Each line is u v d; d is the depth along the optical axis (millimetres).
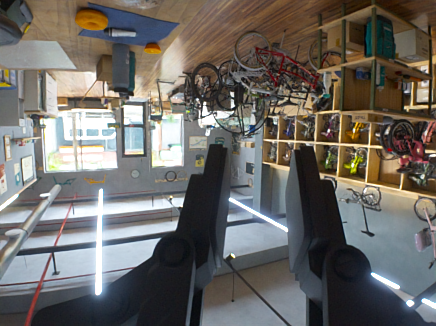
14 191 4225
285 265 5218
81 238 6299
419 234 3464
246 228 7265
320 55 2461
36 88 3963
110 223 7357
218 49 3672
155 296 61
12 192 4121
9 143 4039
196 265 71
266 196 7642
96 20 713
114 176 9994
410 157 2578
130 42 1014
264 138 7297
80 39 953
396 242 4258
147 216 7809
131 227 7189
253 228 7273
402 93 2701
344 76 2229
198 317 76
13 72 3222
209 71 5043
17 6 444
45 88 4535
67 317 64
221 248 89
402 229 4157
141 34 930
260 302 4027
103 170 9787
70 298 3704
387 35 2049
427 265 3728
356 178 4849
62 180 9189
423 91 3423
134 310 63
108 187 9948
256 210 7772
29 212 8080
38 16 715
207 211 74
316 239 66
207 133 9871
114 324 61
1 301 3250
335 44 2359
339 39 2307
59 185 8698
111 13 741
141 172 10429
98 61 1288
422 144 2527
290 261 89
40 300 3508
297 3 2227
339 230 75
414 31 2152
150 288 62
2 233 6120
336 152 5252
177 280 63
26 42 930
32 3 626
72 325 63
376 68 2042
